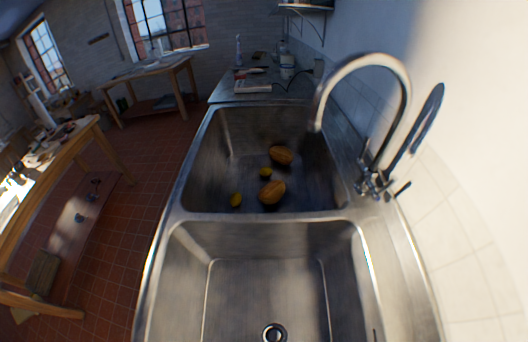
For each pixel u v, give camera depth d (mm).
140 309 256
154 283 300
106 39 1928
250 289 556
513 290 67
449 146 210
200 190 614
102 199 1252
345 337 341
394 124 296
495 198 124
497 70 98
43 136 901
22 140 2285
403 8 235
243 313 496
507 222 101
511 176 100
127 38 2051
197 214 425
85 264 1009
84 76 2315
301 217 413
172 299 343
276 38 2248
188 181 521
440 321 163
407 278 274
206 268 591
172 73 1944
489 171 135
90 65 2189
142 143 2184
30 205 544
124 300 878
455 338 121
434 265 221
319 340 417
